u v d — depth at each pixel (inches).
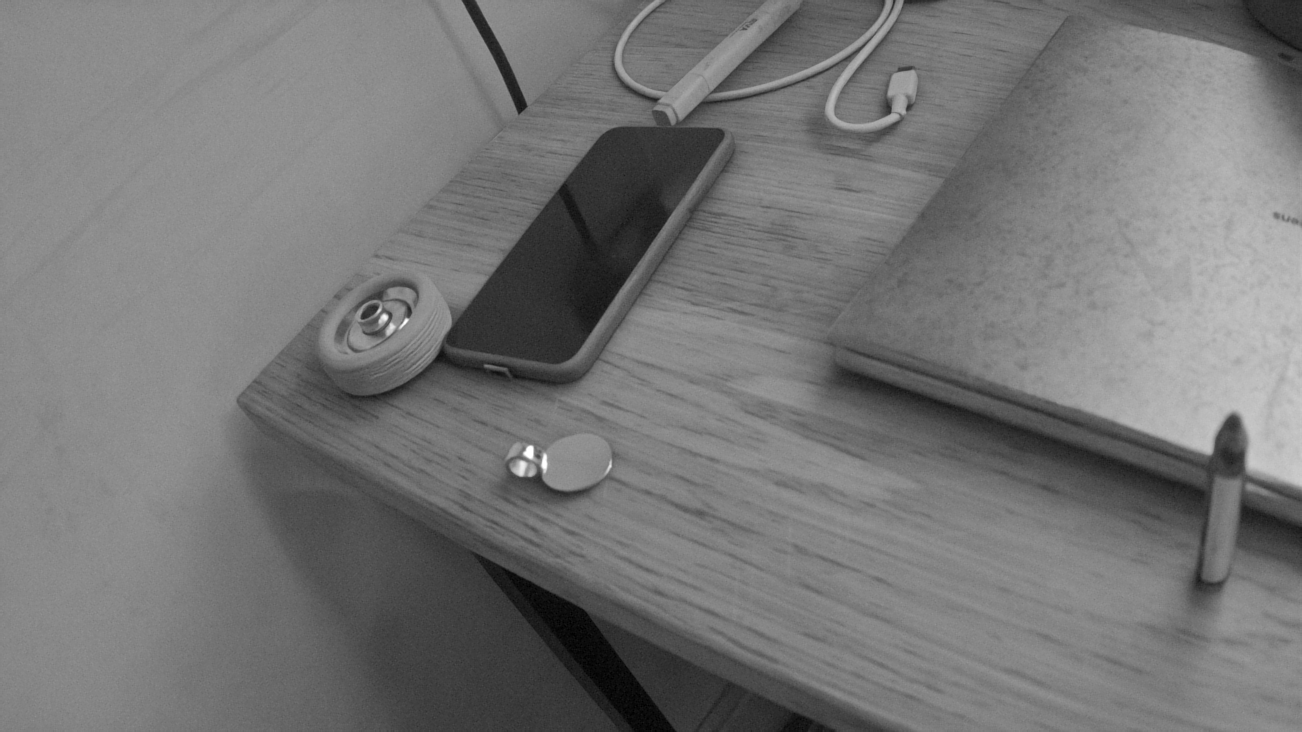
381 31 21.37
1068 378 12.02
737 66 20.68
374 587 24.91
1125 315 12.33
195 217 19.20
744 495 13.59
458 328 17.46
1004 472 12.43
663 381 15.53
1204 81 14.83
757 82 20.41
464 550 26.97
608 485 14.50
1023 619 11.02
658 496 14.06
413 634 26.23
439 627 26.89
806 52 20.62
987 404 12.67
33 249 16.59
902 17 20.45
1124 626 10.47
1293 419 10.36
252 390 19.09
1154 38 16.02
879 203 16.65
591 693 27.01
